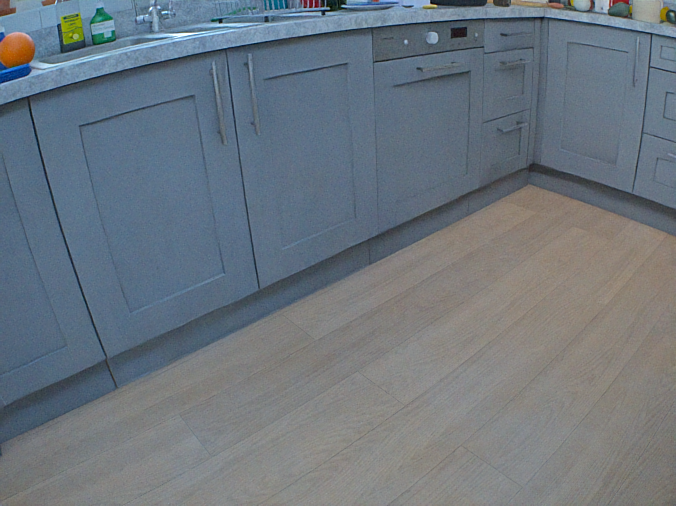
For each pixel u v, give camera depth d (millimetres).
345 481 1102
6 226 1008
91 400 1344
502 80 2018
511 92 2090
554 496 1002
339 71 1467
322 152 1535
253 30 1216
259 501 1061
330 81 1459
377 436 1216
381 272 1885
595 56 1941
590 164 2157
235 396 1364
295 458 1169
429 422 1244
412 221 2007
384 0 1862
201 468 1146
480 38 1820
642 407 1189
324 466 1144
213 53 1190
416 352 1485
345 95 1514
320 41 1377
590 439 1128
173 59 1130
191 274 1384
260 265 1523
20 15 1288
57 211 1073
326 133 1519
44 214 1056
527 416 1226
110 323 1258
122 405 1336
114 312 1256
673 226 1971
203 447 1205
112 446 1201
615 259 1855
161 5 1572
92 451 1182
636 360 1352
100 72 1012
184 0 1630
